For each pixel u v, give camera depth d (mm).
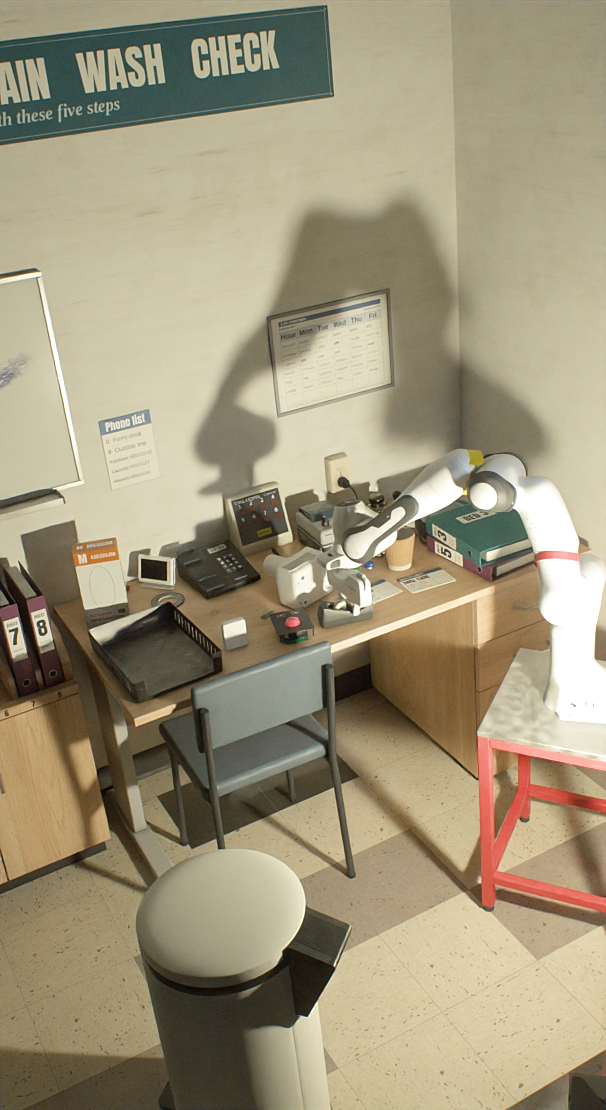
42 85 2755
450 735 3565
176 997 2090
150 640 3045
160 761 3711
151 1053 2710
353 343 3470
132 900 3188
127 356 3127
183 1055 2176
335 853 3281
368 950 2939
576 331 3136
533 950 2887
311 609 3124
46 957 3024
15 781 3076
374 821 3391
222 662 2913
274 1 2959
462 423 3795
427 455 3785
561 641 2705
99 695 3253
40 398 3036
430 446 3777
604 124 2810
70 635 3166
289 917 2140
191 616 3154
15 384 2988
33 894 3250
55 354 3006
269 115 3070
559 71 2896
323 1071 2367
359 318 3447
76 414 3117
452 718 3518
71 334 3026
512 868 3160
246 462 3444
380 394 3596
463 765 3546
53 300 2969
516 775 3526
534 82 2993
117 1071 2672
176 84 2914
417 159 3344
